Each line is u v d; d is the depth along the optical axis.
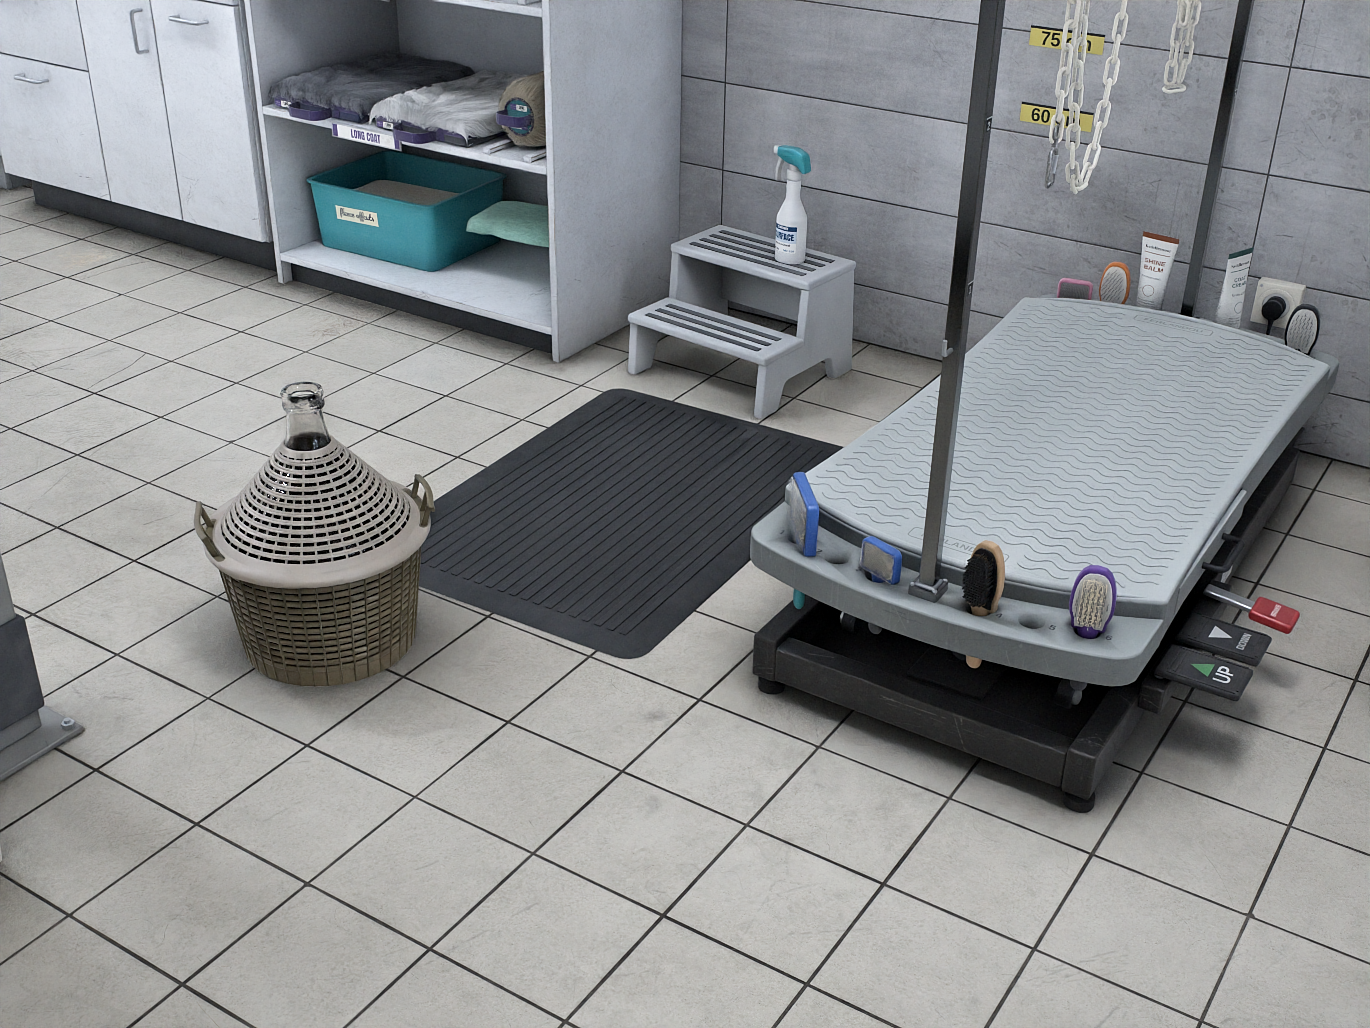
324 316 3.621
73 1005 1.779
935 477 1.989
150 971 1.826
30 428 3.083
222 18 3.511
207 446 3.025
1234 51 2.681
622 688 2.338
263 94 3.579
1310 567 2.681
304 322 3.588
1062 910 1.937
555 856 2.010
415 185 3.839
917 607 2.050
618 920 1.911
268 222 3.747
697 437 3.072
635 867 1.994
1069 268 3.180
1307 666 2.416
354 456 2.307
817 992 1.812
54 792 2.108
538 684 2.344
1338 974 1.849
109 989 1.801
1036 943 1.887
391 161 3.950
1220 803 2.123
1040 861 2.015
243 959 1.845
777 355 3.129
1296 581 2.639
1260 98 2.839
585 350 3.468
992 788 2.144
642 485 2.888
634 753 2.201
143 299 3.699
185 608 2.515
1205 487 2.298
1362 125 2.763
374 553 2.251
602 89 3.255
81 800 2.094
